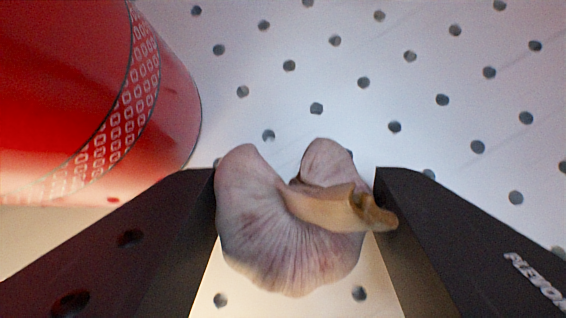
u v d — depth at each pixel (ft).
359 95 0.431
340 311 0.374
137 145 0.300
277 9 0.468
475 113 0.417
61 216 0.418
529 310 0.170
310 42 0.453
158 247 0.220
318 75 0.441
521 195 0.393
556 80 0.420
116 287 0.187
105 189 0.318
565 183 0.391
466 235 0.229
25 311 0.173
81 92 0.214
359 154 0.413
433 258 0.206
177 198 0.282
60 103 0.203
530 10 0.444
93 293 0.183
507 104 0.417
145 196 0.287
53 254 0.216
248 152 0.299
